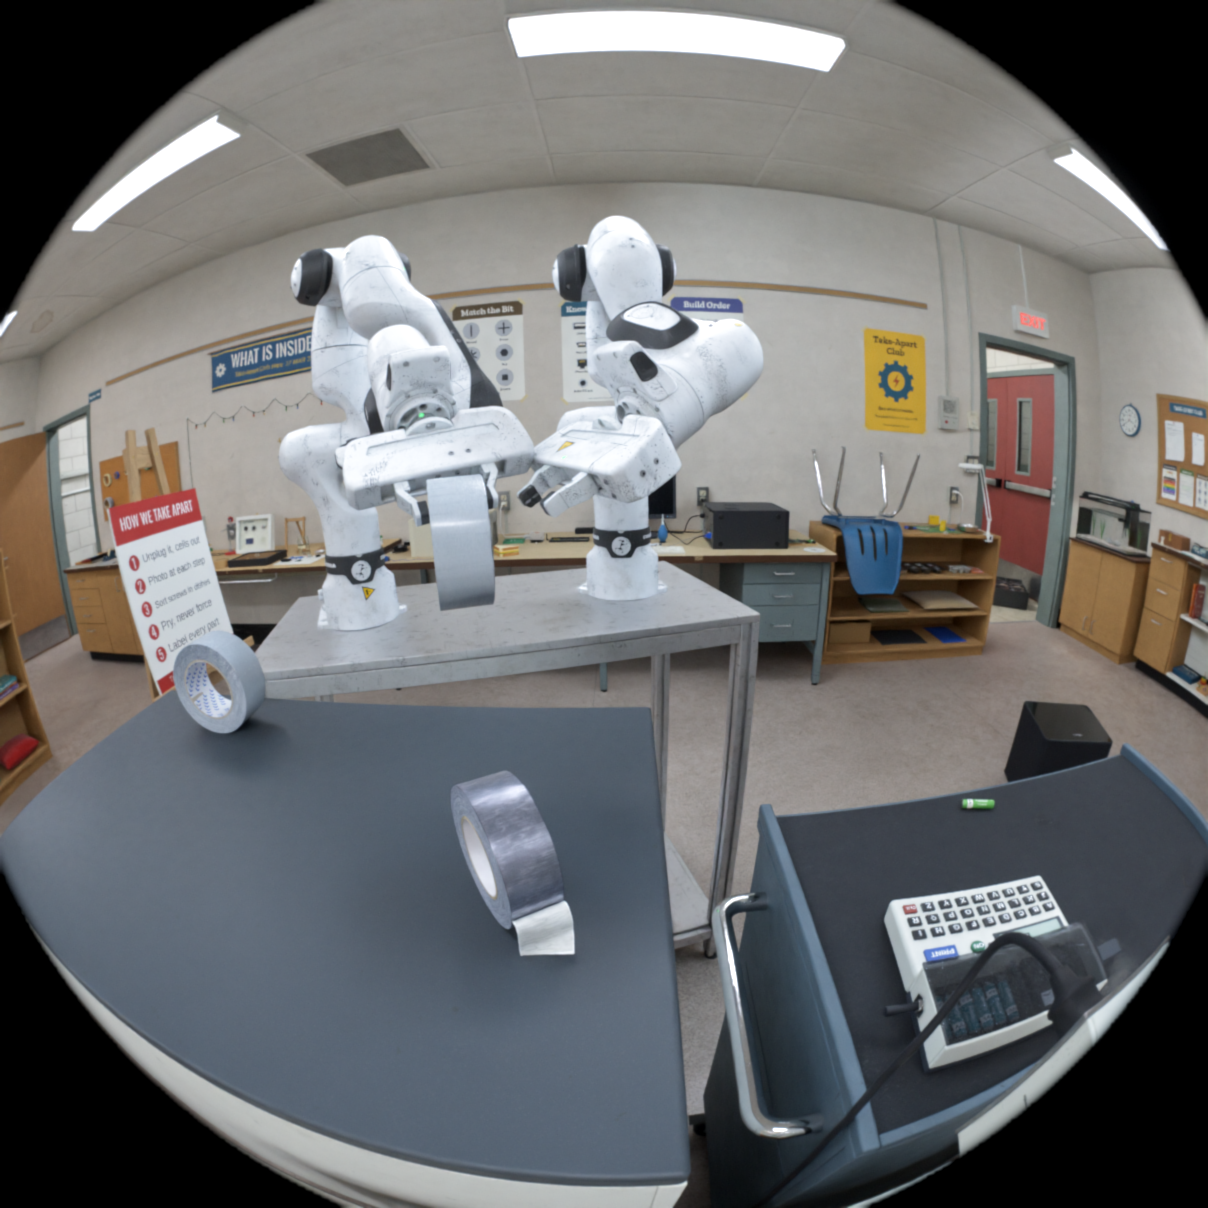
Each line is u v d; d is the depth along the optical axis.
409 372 0.531
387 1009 0.273
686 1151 0.184
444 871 0.408
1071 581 3.304
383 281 0.688
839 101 1.647
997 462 4.678
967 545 3.310
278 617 3.677
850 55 1.237
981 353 3.006
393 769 0.550
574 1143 0.191
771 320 3.053
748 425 3.244
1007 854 0.455
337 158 2.059
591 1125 0.203
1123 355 2.604
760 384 3.170
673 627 0.993
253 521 3.208
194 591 1.493
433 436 0.561
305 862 0.401
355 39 1.070
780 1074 0.399
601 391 3.211
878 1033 0.299
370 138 1.945
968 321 2.957
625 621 1.017
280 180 2.108
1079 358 2.939
